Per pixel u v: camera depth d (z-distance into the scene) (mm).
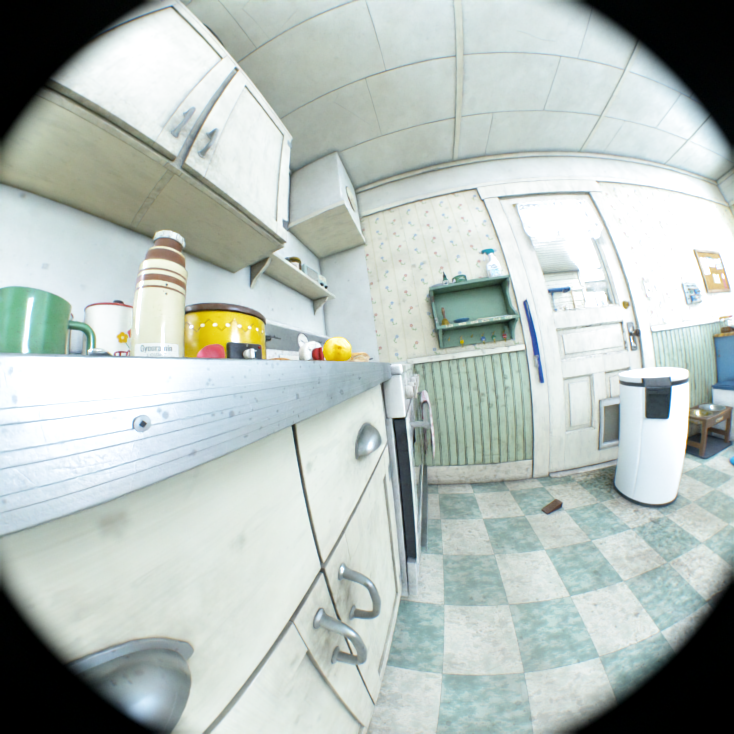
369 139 962
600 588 235
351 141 967
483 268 1109
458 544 665
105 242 271
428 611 401
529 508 742
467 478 1105
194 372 61
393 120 826
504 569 480
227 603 60
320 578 136
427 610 405
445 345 1176
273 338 811
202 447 58
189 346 338
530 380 1001
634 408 529
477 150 1004
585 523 509
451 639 290
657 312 663
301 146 952
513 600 351
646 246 656
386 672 223
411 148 1038
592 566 322
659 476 367
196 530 64
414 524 473
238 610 62
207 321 353
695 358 505
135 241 348
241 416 78
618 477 578
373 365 321
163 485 58
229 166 359
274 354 810
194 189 308
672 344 609
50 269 158
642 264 689
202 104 225
